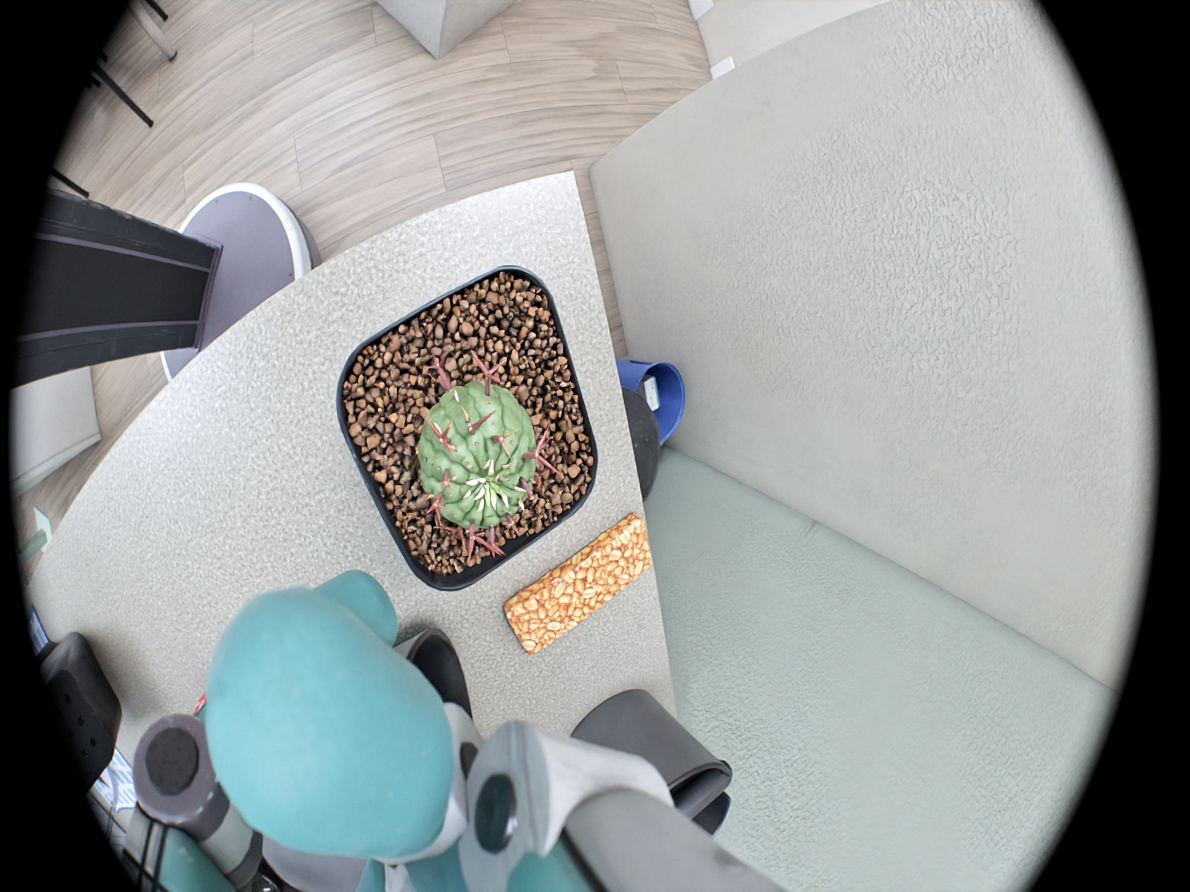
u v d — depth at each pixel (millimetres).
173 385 101
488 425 99
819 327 577
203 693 121
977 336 278
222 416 124
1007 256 191
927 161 261
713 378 930
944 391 361
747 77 472
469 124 869
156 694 90
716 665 551
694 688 530
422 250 166
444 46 717
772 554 707
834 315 536
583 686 289
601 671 295
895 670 369
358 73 653
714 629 615
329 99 634
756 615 601
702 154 664
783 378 707
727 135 583
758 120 503
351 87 657
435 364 114
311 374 150
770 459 823
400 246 160
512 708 257
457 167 891
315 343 148
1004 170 146
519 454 105
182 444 109
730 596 664
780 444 776
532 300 125
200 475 119
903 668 361
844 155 388
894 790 233
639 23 1007
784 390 715
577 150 1047
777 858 255
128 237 150
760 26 883
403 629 201
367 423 108
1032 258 150
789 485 784
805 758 351
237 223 459
